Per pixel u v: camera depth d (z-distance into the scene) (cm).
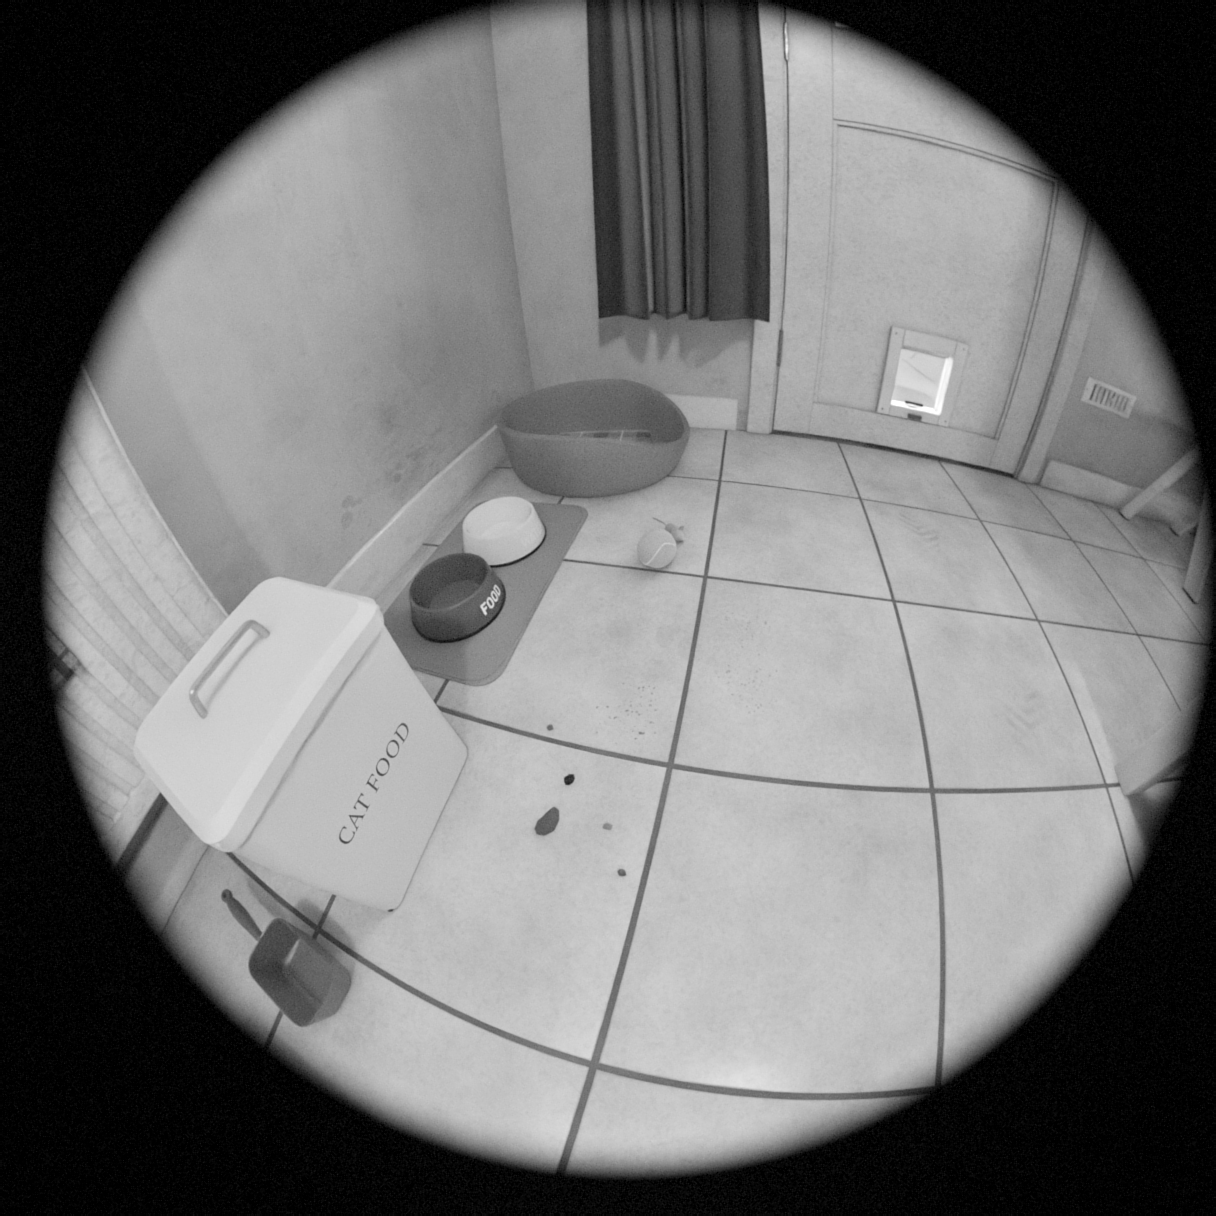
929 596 63.1
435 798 40.9
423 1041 23.2
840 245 76.2
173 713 21.9
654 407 107.5
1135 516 80.8
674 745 48.6
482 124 63.3
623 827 41.3
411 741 36.9
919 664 53.2
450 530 85.6
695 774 45.4
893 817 38.1
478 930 32.6
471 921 33.2
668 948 31.3
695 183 64.0
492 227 81.6
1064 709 42.5
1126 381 62.5
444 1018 25.3
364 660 30.5
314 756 25.0
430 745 40.0
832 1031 22.9
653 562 69.2
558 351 112.6
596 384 110.2
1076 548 70.2
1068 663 48.2
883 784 41.3
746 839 39.1
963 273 69.1
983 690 48.1
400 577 75.0
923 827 36.4
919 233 67.1
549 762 47.5
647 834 40.5
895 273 76.0
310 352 47.8
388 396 66.7
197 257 25.8
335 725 27.3
